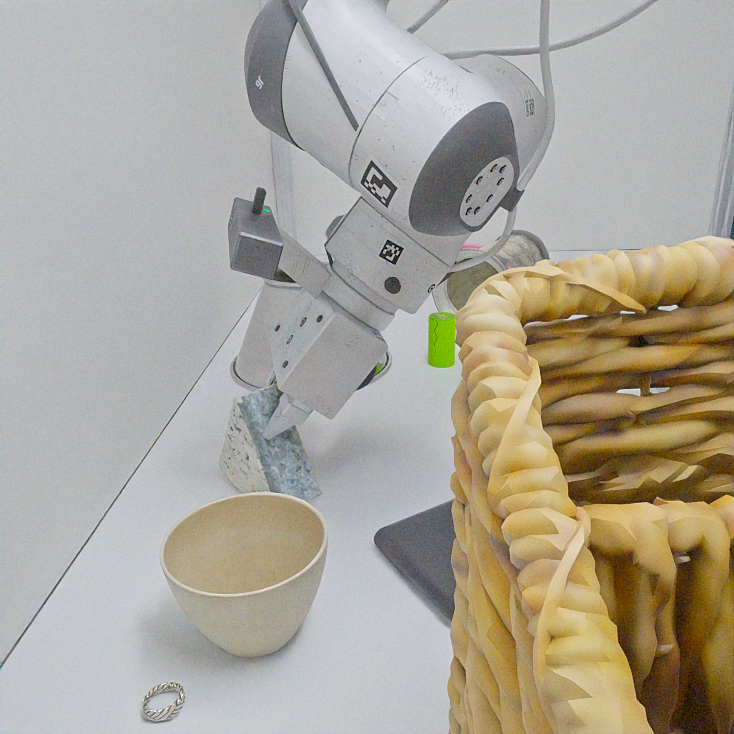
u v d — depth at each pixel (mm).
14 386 431
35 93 458
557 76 1218
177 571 416
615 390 269
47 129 473
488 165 393
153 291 668
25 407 443
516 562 182
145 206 650
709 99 1221
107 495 563
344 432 676
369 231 483
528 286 232
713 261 244
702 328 259
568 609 167
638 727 153
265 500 453
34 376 454
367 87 385
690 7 1166
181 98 756
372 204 486
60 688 397
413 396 747
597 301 239
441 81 381
